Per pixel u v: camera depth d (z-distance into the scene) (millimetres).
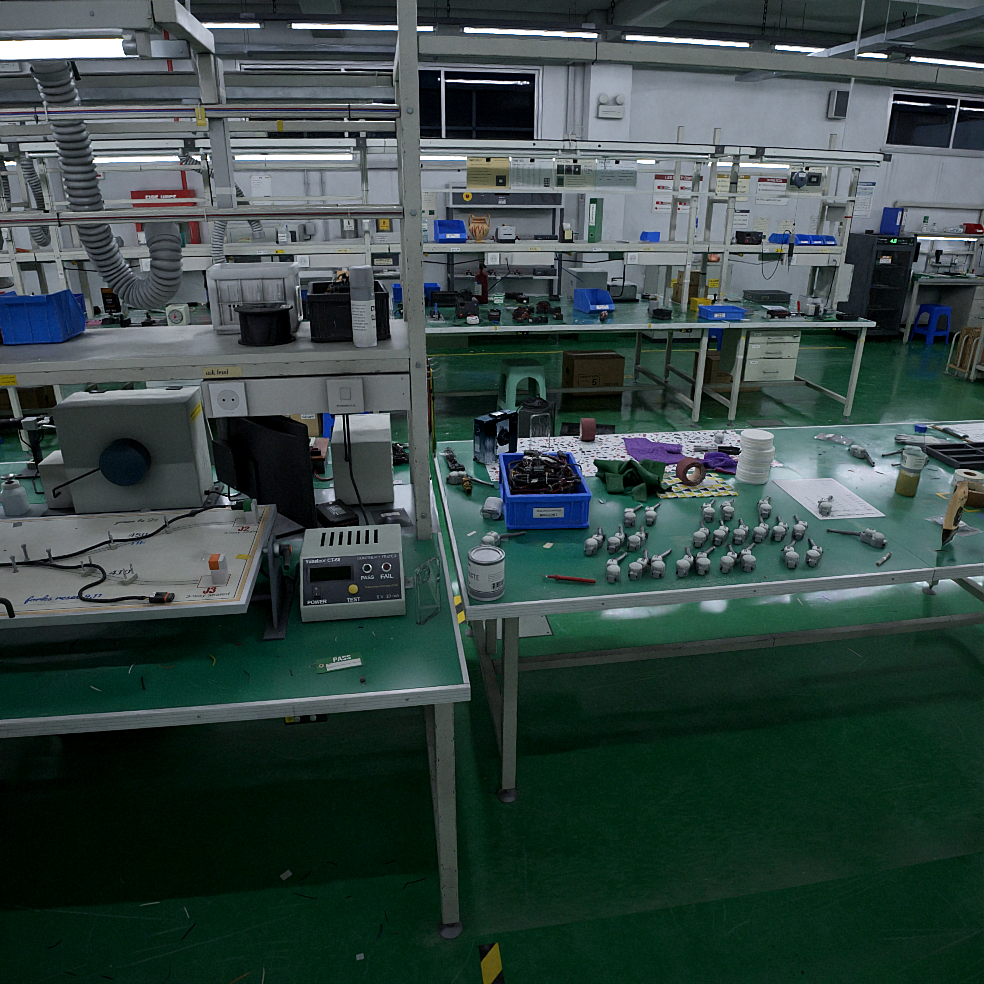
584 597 1648
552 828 2010
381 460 2051
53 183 6987
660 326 5041
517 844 1959
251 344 1745
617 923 1738
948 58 6631
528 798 2113
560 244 5188
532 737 2354
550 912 1766
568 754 2282
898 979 1587
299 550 1851
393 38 7156
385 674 1381
